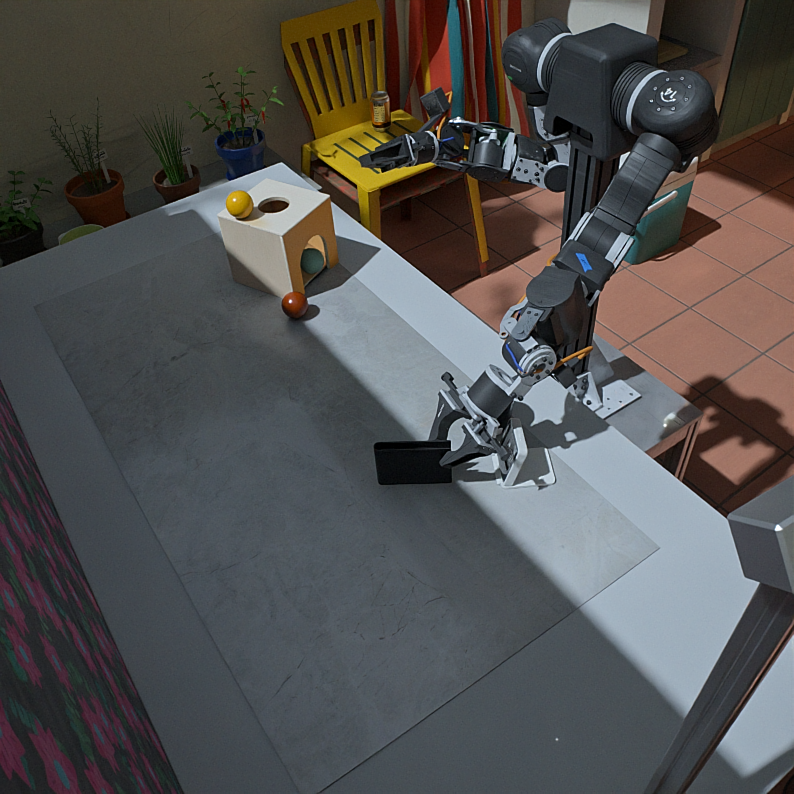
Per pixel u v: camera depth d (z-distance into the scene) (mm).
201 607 996
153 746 795
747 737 841
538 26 1239
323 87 2648
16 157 2181
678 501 1077
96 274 1558
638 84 1089
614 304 2628
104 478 1167
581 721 867
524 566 1014
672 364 2402
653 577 993
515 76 1277
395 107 2838
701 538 1031
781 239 2852
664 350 2450
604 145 1164
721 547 1019
